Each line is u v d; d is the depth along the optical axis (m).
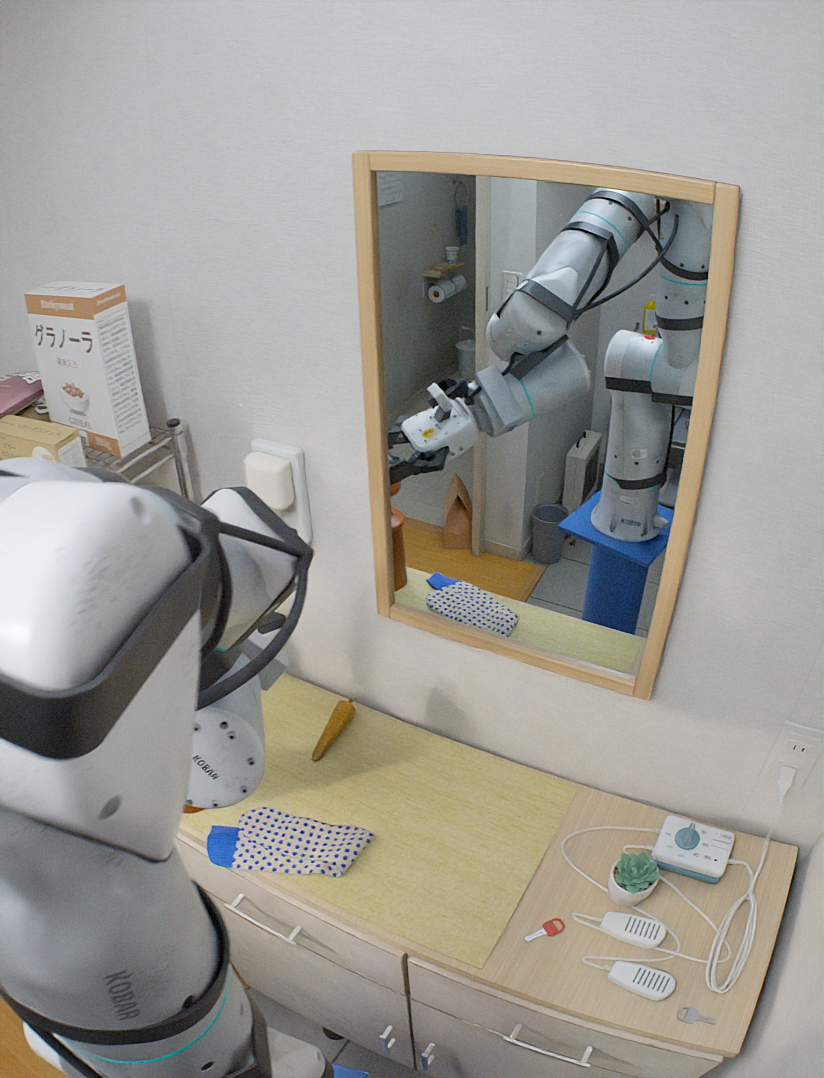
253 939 1.130
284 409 0.975
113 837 0.179
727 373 0.668
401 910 0.874
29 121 0.938
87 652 0.154
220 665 0.555
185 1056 0.241
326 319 0.869
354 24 0.652
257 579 0.522
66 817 0.158
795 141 0.519
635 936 0.797
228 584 0.438
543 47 0.584
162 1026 0.219
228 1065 0.272
